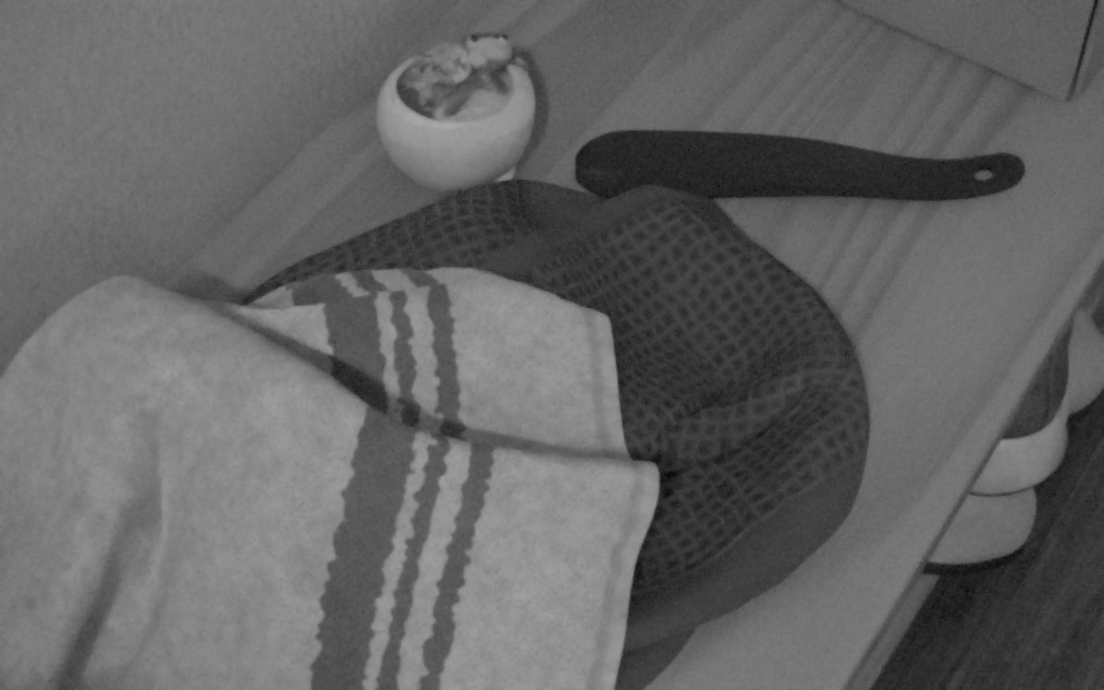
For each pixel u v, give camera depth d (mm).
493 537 537
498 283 585
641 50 749
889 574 582
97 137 626
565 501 534
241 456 537
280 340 579
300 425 529
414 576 534
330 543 532
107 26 604
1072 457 1172
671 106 727
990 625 1091
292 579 524
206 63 663
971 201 690
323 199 695
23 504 564
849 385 592
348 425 526
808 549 572
